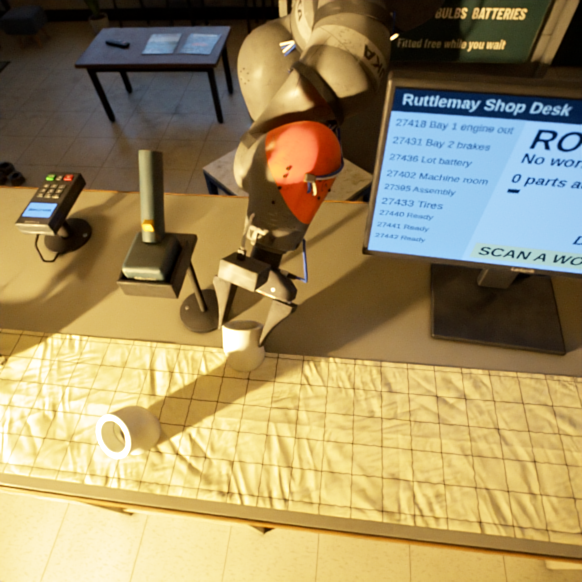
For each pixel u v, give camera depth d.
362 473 0.641
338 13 0.597
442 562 1.322
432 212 0.614
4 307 0.857
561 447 0.649
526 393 0.702
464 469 0.638
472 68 1.717
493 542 0.581
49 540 1.407
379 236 0.678
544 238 0.615
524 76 1.718
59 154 2.670
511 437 0.662
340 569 1.325
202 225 0.967
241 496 0.630
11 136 2.818
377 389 0.718
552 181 0.532
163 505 0.629
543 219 0.586
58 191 0.892
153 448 0.678
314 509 0.616
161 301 0.848
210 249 0.923
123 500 0.635
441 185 0.570
